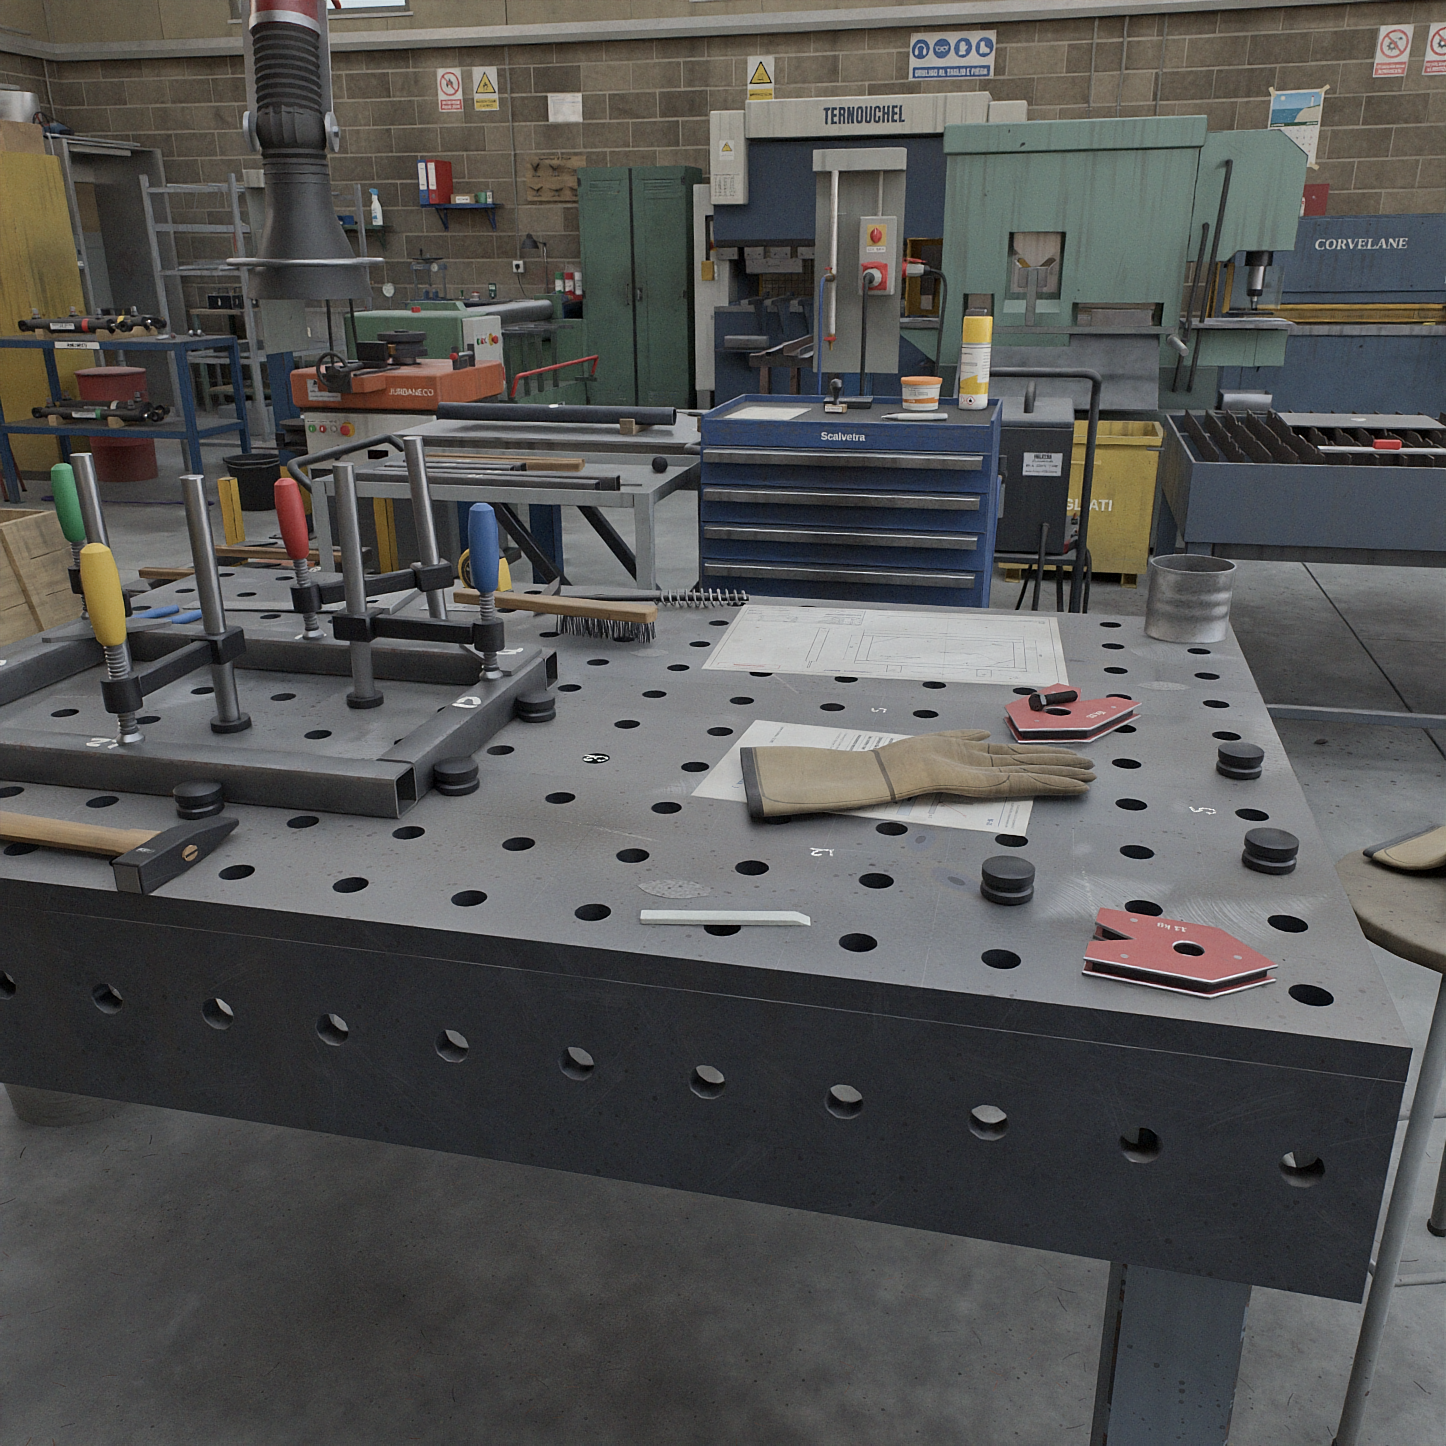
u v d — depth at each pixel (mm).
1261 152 5382
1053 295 5850
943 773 1159
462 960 969
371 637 1396
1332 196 9216
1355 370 7401
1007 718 1372
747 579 2962
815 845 1093
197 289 11503
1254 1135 862
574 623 1740
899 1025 898
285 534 1486
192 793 1144
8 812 1111
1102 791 1196
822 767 1213
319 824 1141
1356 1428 1514
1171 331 5484
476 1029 988
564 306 10106
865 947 956
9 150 7341
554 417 3598
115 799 1205
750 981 915
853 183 4721
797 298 9265
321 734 1365
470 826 1134
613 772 1248
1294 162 5367
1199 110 9231
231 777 1174
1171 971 874
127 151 10630
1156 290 5645
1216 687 1470
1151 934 921
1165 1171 887
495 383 5546
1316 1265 883
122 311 10787
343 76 10580
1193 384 5708
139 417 6962
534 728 1363
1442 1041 1409
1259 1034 837
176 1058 1072
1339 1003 863
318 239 3268
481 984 972
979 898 1003
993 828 1120
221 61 10773
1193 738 1321
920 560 2852
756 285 9915
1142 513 5212
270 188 3254
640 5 9895
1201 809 1155
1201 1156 876
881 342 4883
